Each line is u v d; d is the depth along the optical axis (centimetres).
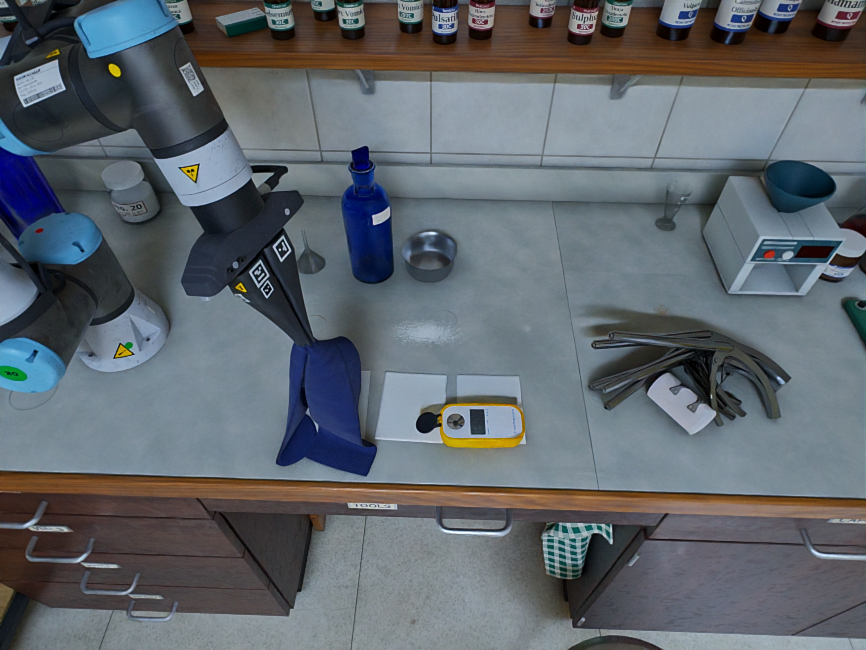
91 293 69.4
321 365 58.9
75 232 69.3
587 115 94.6
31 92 39.3
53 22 42.8
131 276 93.4
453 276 93.6
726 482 70.3
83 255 68.9
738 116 93.9
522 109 94.2
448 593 142.1
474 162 102.3
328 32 75.3
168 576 107.5
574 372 81.1
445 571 145.5
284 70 90.4
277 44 72.9
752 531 80.7
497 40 73.9
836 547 84.4
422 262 95.6
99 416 76.1
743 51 72.1
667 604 111.0
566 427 75.3
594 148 99.3
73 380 79.9
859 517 70.8
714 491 69.6
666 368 75.8
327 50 71.9
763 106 92.4
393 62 71.9
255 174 104.2
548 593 142.2
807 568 92.0
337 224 102.1
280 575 119.4
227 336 85.2
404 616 138.6
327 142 100.1
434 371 81.1
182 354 83.0
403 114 95.6
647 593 105.7
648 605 112.0
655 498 69.0
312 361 58.3
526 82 90.6
